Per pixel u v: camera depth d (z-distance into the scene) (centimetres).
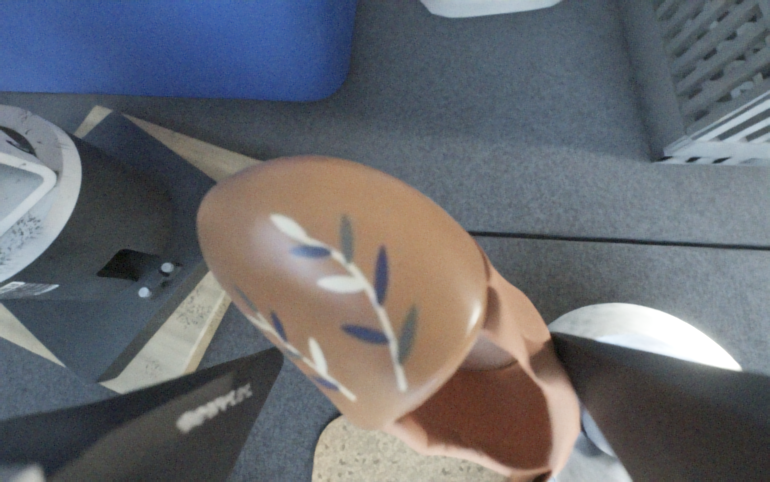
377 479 17.9
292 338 6.7
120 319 18.0
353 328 6.1
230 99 25.9
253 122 25.3
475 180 23.3
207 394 6.2
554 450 7.4
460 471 17.9
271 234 6.2
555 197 22.8
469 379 11.4
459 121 24.8
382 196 6.7
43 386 19.9
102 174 15.3
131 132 21.7
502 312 6.3
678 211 22.3
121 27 19.2
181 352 18.9
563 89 25.5
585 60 26.2
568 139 24.1
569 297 20.8
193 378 6.7
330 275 6.1
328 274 6.1
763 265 21.1
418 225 6.6
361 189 6.6
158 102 26.0
